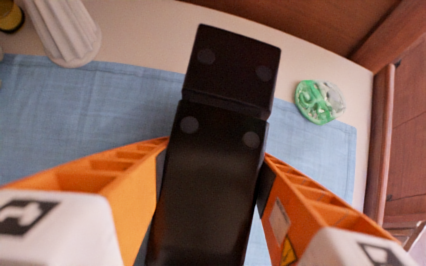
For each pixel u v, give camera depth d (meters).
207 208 0.094
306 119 0.163
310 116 0.157
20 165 0.132
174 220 0.093
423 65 0.705
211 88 0.086
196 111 0.087
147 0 0.129
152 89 0.141
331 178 0.172
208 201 0.093
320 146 0.168
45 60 0.123
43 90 0.127
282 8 0.147
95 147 0.140
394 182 0.891
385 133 0.161
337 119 0.169
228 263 0.098
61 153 0.137
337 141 0.170
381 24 0.134
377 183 0.169
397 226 0.310
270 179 0.086
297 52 0.154
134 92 0.139
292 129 0.162
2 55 0.108
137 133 0.144
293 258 0.060
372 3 0.125
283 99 0.159
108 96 0.136
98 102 0.135
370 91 0.170
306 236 0.054
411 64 0.762
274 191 0.082
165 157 0.089
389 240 0.052
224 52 0.084
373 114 0.172
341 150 0.172
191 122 0.087
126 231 0.058
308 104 0.157
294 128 0.162
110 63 0.132
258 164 0.094
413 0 0.108
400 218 0.813
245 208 0.096
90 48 0.123
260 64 0.087
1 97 0.122
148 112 0.143
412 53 0.751
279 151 0.163
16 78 0.122
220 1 0.149
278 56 0.087
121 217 0.052
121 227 0.053
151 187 0.078
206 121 0.088
